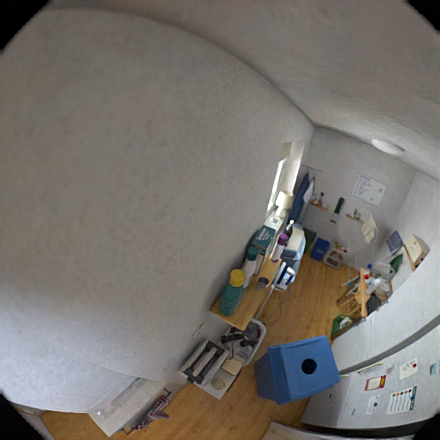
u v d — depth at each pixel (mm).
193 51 169
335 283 2454
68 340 144
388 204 1949
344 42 93
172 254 347
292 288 2376
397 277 1427
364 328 1068
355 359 893
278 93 506
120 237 215
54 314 125
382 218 2099
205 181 354
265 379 1040
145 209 241
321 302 2152
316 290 2343
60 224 127
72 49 51
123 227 214
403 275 1309
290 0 53
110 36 72
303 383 730
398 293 833
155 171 230
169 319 435
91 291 185
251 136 458
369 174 1979
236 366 779
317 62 185
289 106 680
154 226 272
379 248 2254
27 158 71
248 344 1437
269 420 855
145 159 206
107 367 232
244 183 547
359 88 218
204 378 611
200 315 676
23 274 85
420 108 123
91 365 195
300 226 2202
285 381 753
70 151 112
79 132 112
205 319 774
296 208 2134
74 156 119
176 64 164
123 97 135
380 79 133
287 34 123
